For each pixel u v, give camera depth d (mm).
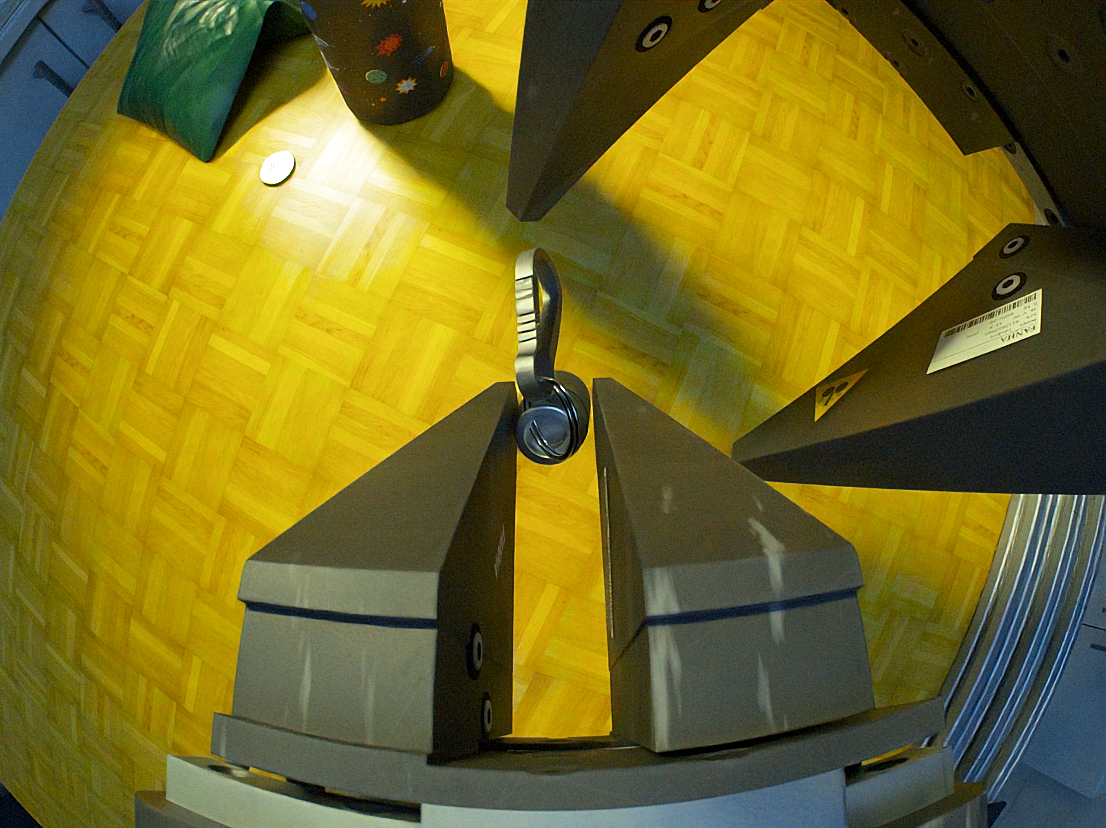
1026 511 233
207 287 235
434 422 236
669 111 259
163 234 235
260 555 51
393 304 240
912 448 64
